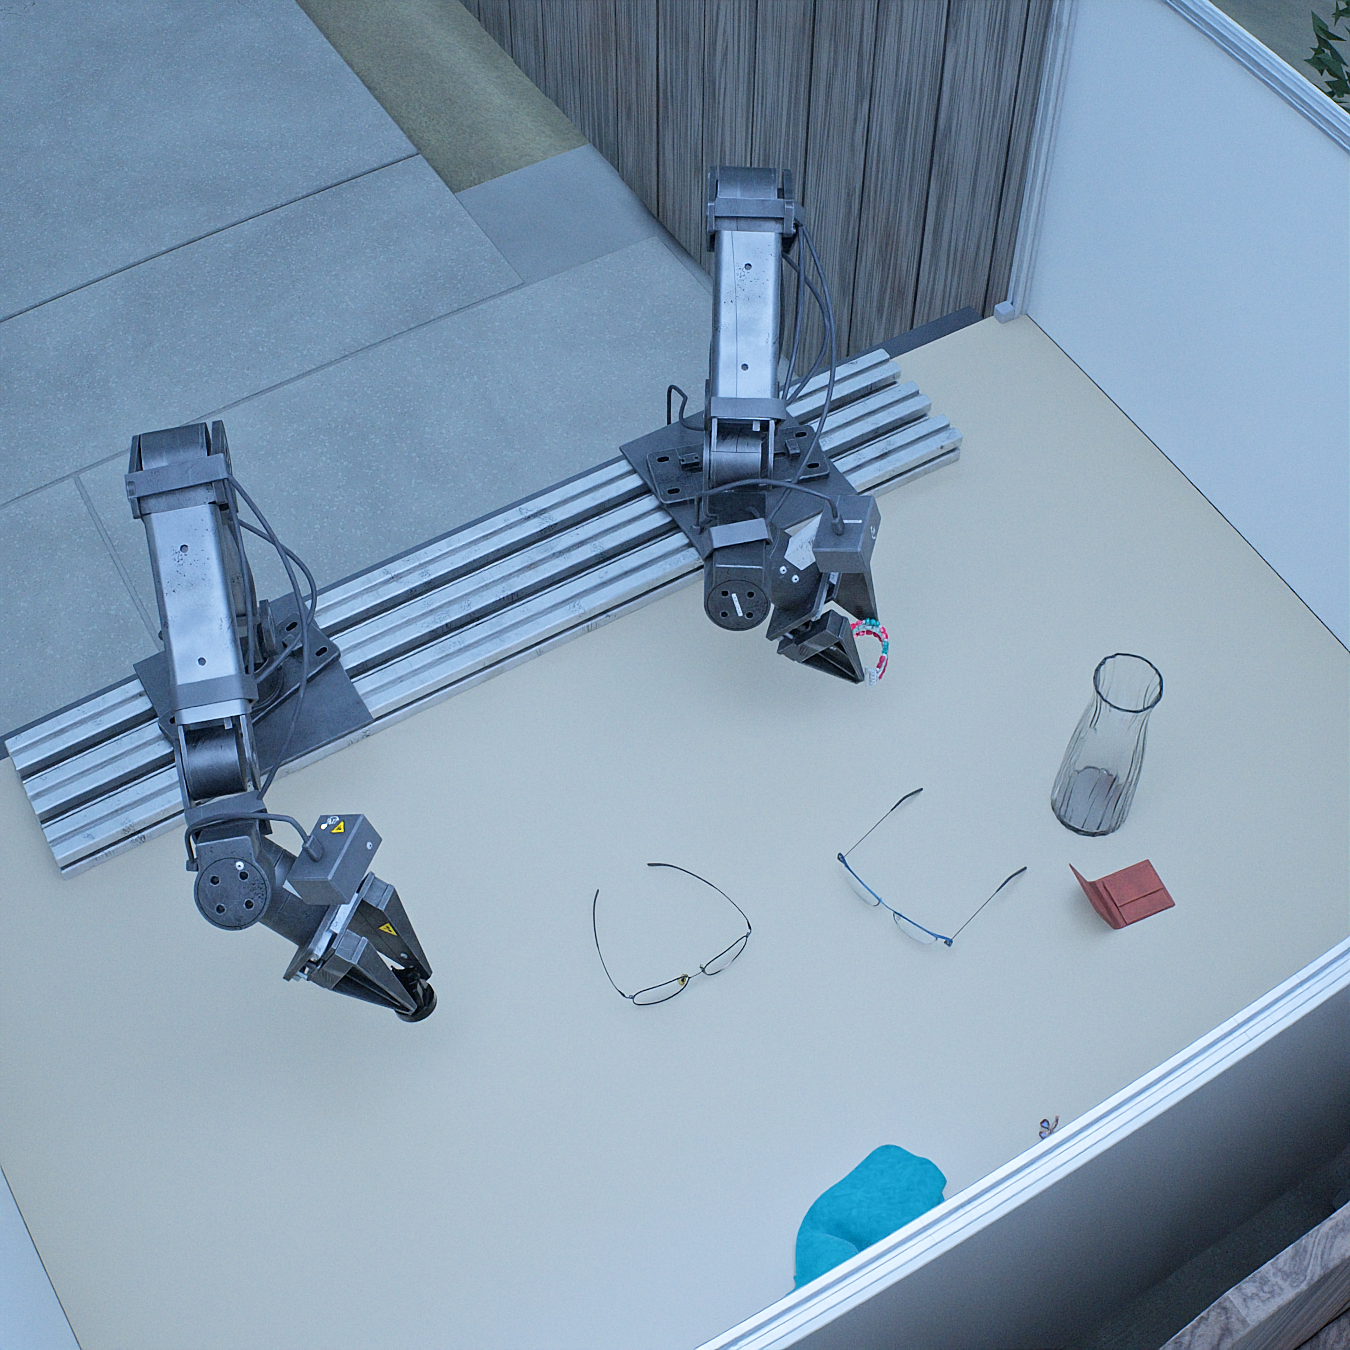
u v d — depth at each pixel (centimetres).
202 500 153.9
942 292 273.8
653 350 335.8
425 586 203.2
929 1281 108.7
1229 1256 237.6
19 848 187.2
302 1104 171.3
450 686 197.2
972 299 267.3
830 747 194.7
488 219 357.4
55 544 310.0
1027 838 188.2
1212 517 213.2
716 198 172.0
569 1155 168.6
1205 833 188.3
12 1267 141.5
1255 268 189.8
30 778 190.4
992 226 254.6
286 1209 165.1
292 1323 158.7
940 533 211.6
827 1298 103.5
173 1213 164.6
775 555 178.6
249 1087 172.2
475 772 193.0
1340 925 181.7
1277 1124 136.1
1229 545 210.8
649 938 181.8
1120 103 197.8
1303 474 197.0
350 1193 166.2
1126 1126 109.5
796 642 181.7
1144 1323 232.5
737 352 172.9
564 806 190.6
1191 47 183.2
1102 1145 108.8
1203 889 184.5
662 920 183.0
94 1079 172.3
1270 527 206.1
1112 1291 149.3
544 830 188.9
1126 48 192.6
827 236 297.6
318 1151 168.6
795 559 178.7
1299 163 176.6
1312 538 200.0
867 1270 105.0
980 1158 168.1
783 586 179.8
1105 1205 120.9
